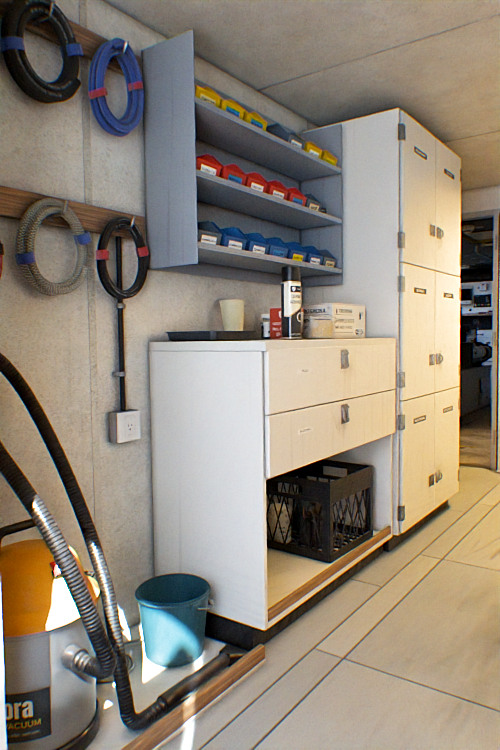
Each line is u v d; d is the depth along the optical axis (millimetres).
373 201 2301
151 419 1786
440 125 2596
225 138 1919
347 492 2087
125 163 1685
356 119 2323
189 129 1634
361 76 2096
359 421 2001
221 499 1643
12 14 1314
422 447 2482
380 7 1658
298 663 1555
